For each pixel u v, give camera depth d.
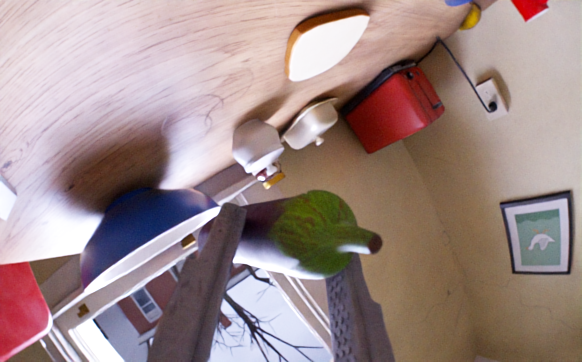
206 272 0.055
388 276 0.727
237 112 0.280
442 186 0.794
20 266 0.150
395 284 0.734
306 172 0.683
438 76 0.572
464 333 0.875
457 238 0.832
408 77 0.470
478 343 0.902
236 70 0.187
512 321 0.619
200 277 0.053
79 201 0.174
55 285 0.326
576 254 0.283
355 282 0.076
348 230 0.059
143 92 0.130
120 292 0.462
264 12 0.129
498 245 0.633
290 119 0.474
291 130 0.515
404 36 0.311
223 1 0.099
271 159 0.347
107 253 0.169
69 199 0.154
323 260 0.063
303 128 0.480
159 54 0.109
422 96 0.479
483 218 0.666
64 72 0.060
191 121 0.223
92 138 0.124
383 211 0.764
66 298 0.318
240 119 0.309
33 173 0.084
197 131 0.256
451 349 0.819
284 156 0.667
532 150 0.393
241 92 0.235
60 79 0.061
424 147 0.784
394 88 0.482
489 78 0.417
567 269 0.313
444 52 0.503
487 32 0.345
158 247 0.412
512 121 0.422
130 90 0.118
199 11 0.096
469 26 0.319
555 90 0.246
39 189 0.100
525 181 0.452
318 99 0.446
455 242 0.852
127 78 0.106
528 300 0.518
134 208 0.212
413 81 0.478
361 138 0.690
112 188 0.218
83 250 0.177
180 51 0.120
